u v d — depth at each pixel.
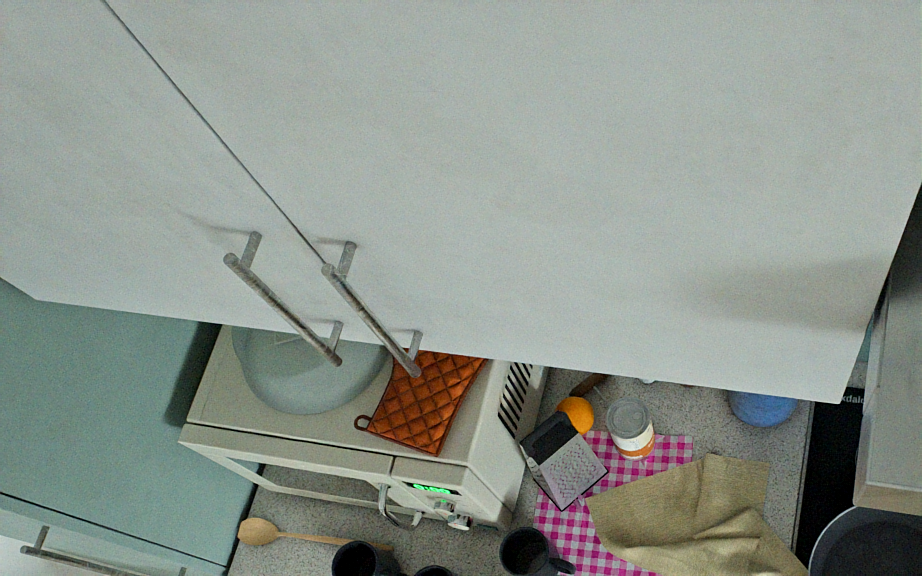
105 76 0.522
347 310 0.805
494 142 0.507
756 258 0.571
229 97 0.517
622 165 0.503
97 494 1.111
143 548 1.214
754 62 0.405
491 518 1.255
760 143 0.460
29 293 0.945
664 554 1.292
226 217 0.671
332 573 1.269
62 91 0.548
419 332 0.817
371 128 0.518
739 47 0.398
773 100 0.427
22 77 0.541
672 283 0.627
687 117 0.452
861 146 0.446
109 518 1.139
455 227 0.613
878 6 0.361
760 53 0.399
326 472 1.176
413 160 0.542
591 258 0.616
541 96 0.459
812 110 0.428
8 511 0.985
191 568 1.353
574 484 1.309
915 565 1.236
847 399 1.344
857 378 1.360
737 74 0.415
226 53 0.478
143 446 1.181
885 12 0.363
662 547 1.296
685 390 1.396
